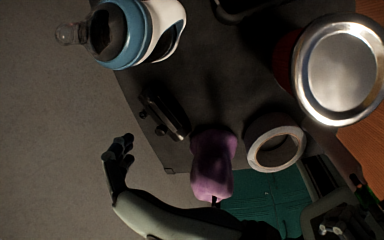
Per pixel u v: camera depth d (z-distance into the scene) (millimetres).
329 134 128
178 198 485
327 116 56
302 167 558
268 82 173
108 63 93
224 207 964
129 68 202
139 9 74
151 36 95
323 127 143
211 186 152
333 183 338
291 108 184
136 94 228
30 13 77
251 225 59
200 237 50
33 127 103
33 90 104
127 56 90
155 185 366
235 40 153
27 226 59
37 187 90
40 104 115
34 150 99
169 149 288
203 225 55
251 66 167
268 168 205
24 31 77
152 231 55
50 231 82
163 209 65
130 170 286
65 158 146
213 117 223
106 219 182
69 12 143
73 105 174
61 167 135
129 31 76
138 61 109
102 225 168
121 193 66
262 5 95
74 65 175
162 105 190
